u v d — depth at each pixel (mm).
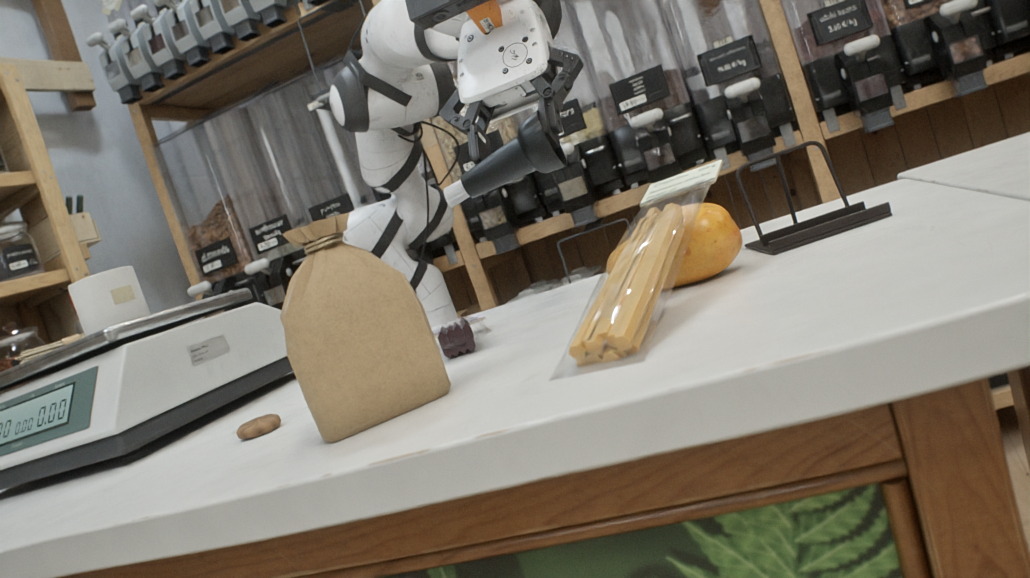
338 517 381
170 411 727
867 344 288
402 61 1062
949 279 326
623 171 1747
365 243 1406
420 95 1198
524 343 573
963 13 1448
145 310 768
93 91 2268
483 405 407
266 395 866
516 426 342
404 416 454
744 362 314
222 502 403
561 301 764
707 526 382
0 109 1768
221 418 792
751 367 305
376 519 427
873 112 1520
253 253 2070
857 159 2059
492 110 735
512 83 696
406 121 1222
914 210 550
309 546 446
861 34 1580
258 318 885
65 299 1830
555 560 412
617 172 1757
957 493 326
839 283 399
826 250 515
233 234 2038
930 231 449
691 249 542
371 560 434
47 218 1784
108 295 734
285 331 442
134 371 693
